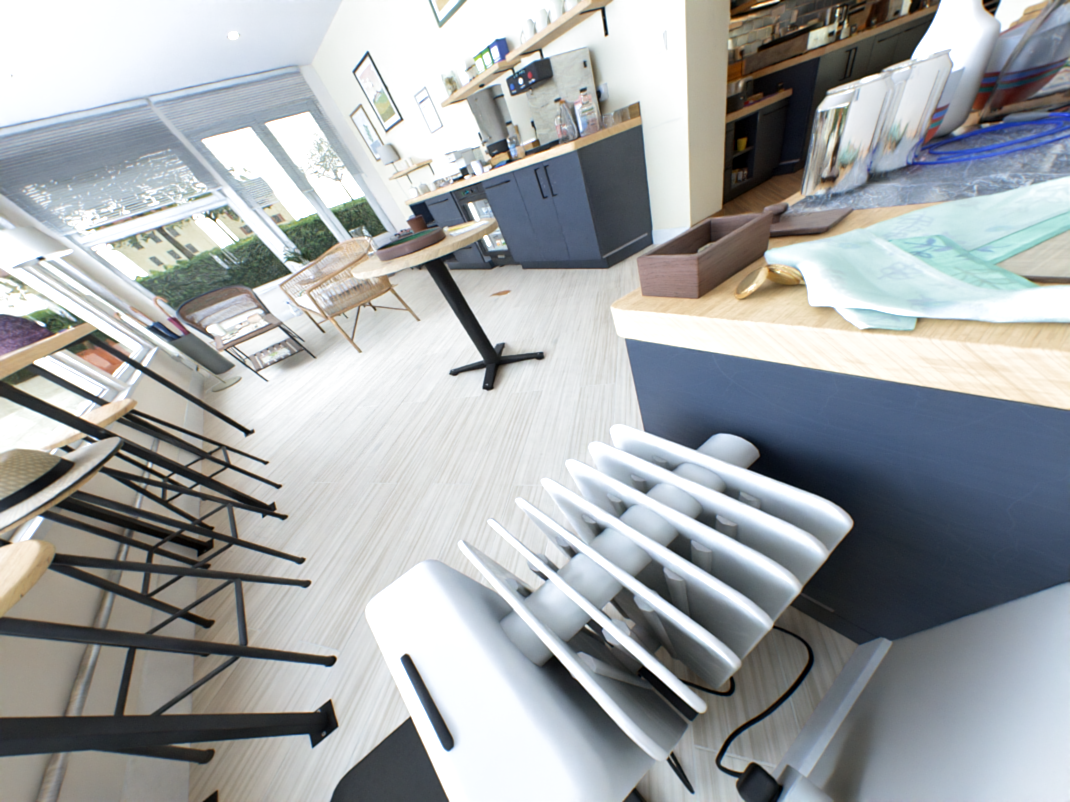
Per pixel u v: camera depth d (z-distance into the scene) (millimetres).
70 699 709
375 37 2989
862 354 244
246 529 1368
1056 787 173
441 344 2334
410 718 687
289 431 1957
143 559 1146
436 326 2666
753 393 336
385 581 992
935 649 386
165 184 3588
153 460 1118
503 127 2436
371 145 4211
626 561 309
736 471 324
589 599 295
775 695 588
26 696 677
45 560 561
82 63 2542
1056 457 214
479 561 327
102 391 1959
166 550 1143
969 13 440
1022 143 407
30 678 703
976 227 283
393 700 749
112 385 2041
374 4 2756
